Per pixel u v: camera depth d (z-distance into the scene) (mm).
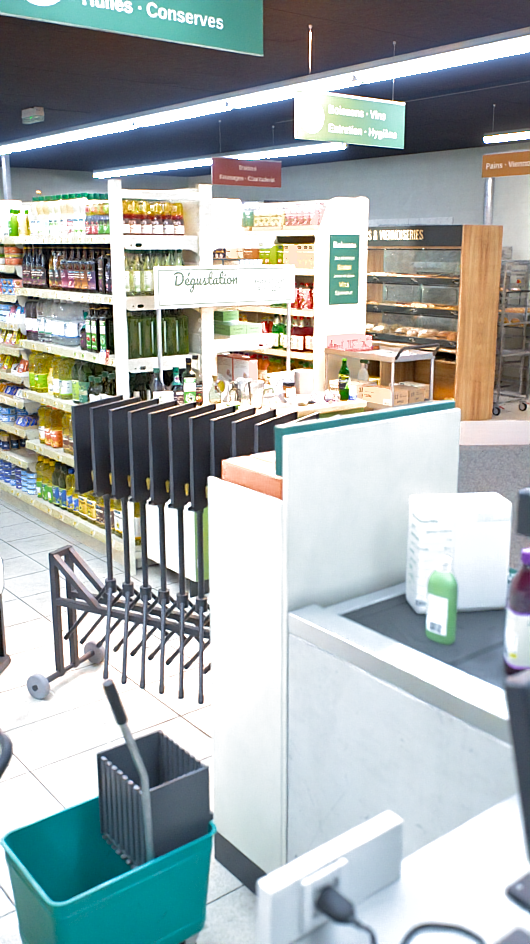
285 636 2191
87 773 3054
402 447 2316
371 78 6213
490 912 1296
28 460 5954
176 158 13162
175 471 3108
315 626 2078
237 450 2974
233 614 2357
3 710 3467
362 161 13245
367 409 7225
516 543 4175
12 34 5439
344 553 2256
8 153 11949
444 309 8934
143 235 4610
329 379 7332
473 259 8695
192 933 2221
